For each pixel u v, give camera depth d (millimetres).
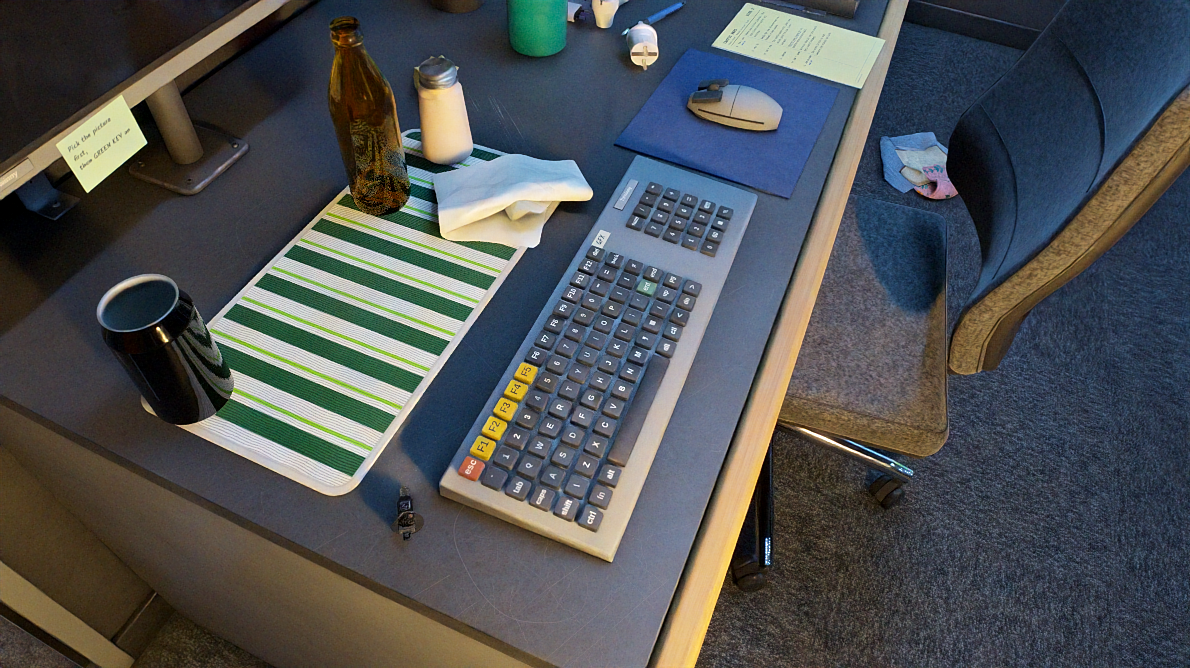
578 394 618
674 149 864
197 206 781
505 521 562
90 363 643
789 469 1448
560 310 668
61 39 539
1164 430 1531
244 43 997
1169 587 1306
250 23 707
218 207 781
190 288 705
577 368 630
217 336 663
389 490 576
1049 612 1274
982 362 878
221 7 667
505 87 943
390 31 1027
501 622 513
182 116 779
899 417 962
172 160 817
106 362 645
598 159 852
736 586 1294
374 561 538
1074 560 1338
